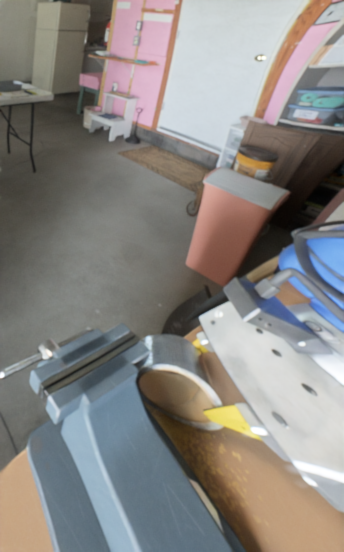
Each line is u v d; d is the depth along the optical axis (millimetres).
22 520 335
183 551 294
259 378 346
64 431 359
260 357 352
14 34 5784
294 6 2363
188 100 3227
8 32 5715
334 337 323
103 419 319
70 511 331
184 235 2131
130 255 1938
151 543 291
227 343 376
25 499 342
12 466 357
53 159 3218
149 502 302
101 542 326
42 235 2086
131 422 330
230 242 1595
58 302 1598
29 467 357
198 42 3014
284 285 629
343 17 2024
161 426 398
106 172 2989
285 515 382
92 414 317
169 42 3301
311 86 2280
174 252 1968
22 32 5844
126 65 3859
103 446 312
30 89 2775
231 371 361
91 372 339
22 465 358
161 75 3462
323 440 319
